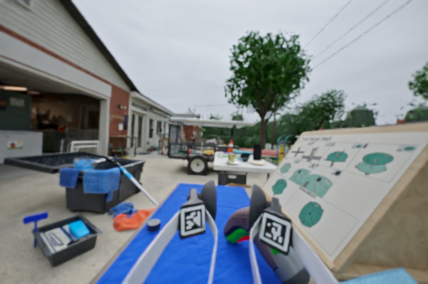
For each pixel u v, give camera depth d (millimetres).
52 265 1039
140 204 2051
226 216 451
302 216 397
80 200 1690
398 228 278
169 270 258
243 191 681
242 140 15926
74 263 1082
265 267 277
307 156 546
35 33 3079
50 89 4801
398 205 277
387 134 337
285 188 539
